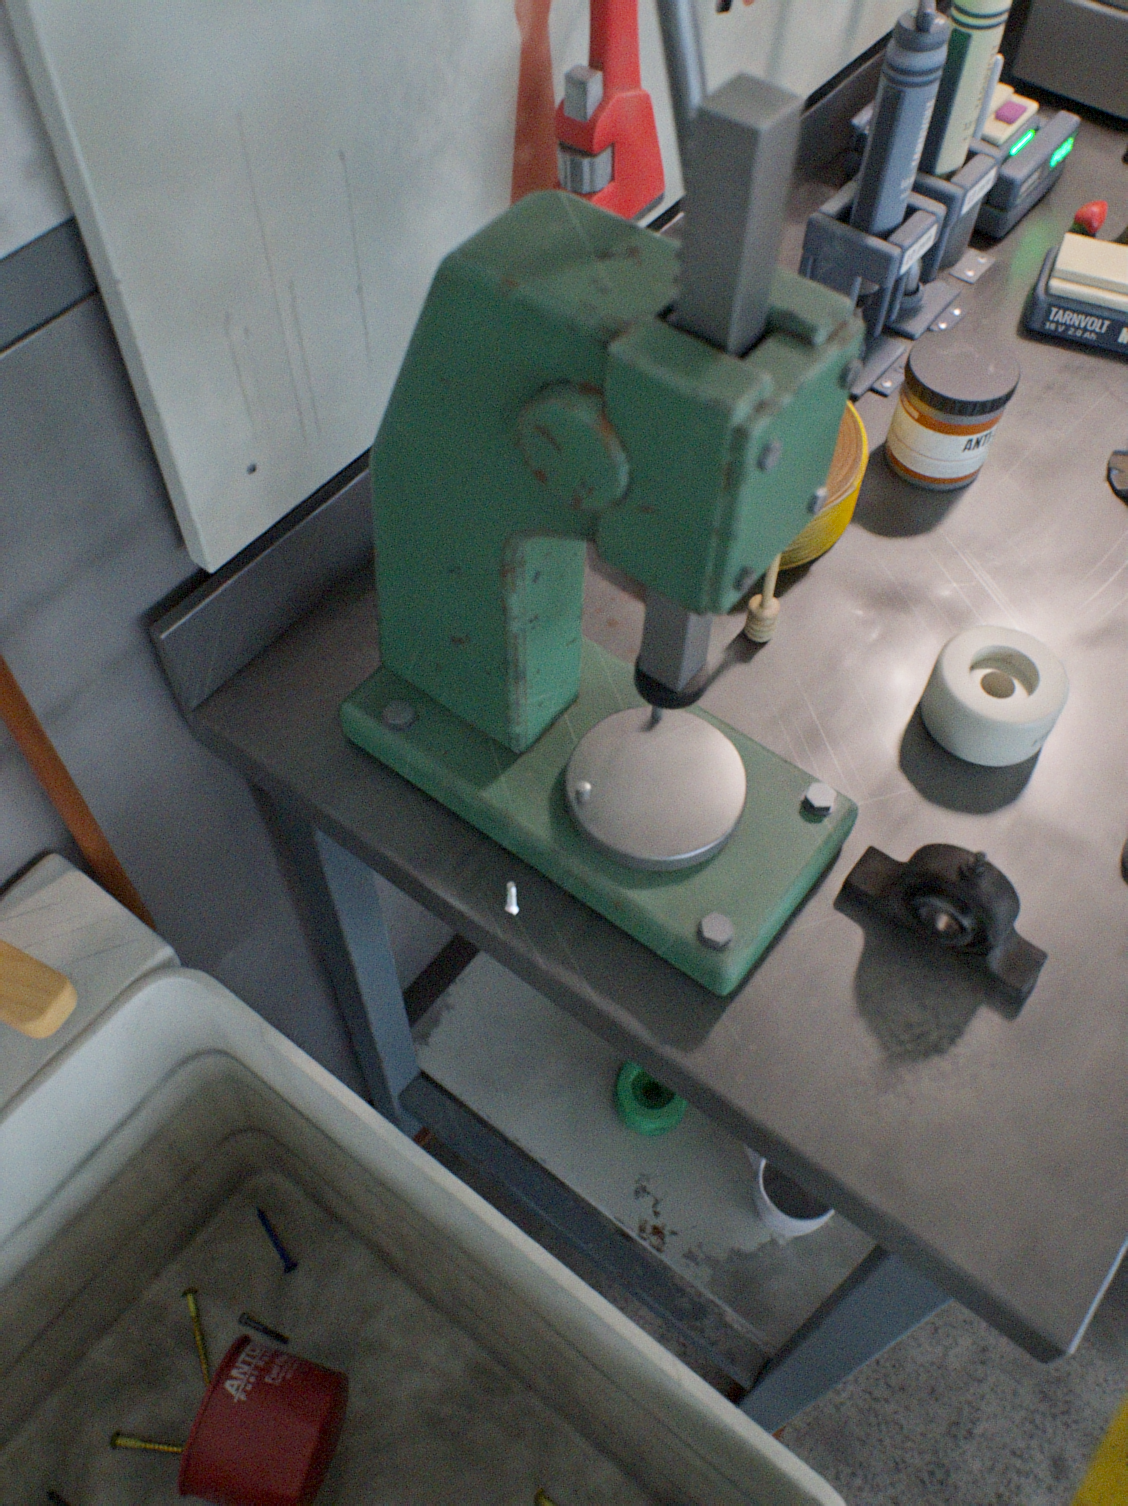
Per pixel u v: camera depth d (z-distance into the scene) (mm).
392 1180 757
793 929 726
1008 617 856
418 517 632
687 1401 648
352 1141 758
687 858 700
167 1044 797
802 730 803
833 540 882
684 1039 689
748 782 739
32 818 775
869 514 907
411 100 663
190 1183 917
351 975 1136
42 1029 703
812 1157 655
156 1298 942
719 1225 1317
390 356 763
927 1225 637
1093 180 1137
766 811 729
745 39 899
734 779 724
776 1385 1161
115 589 728
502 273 480
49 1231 795
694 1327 1278
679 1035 691
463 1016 1441
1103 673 831
